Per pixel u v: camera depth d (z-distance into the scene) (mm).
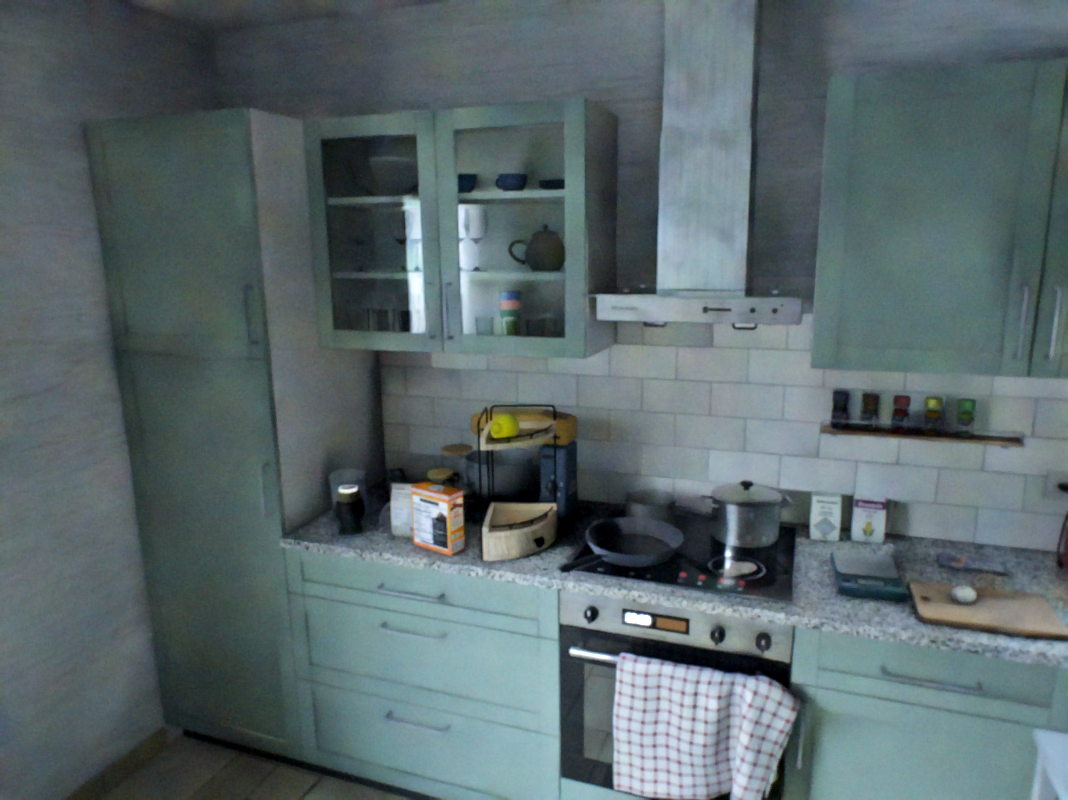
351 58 2528
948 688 1647
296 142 2227
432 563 2082
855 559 1981
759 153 2147
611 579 1951
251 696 2476
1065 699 1604
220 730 2552
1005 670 1635
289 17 2519
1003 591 1819
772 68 2091
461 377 2621
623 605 1920
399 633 2147
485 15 2340
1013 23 1881
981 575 1947
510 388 2564
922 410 2129
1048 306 1681
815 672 1784
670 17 1936
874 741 1776
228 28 2636
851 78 1724
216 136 2073
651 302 2004
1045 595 1834
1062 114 1606
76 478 2288
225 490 2330
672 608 1875
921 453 2153
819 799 1854
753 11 1867
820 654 1778
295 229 2247
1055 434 2026
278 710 2445
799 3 2036
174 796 2434
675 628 1881
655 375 2378
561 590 1974
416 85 2467
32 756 2208
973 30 1913
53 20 2133
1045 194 1641
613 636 1949
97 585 2380
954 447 2119
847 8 1999
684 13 1922
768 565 2010
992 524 2126
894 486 2197
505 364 2552
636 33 2196
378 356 2726
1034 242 1666
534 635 2037
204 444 2321
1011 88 1623
